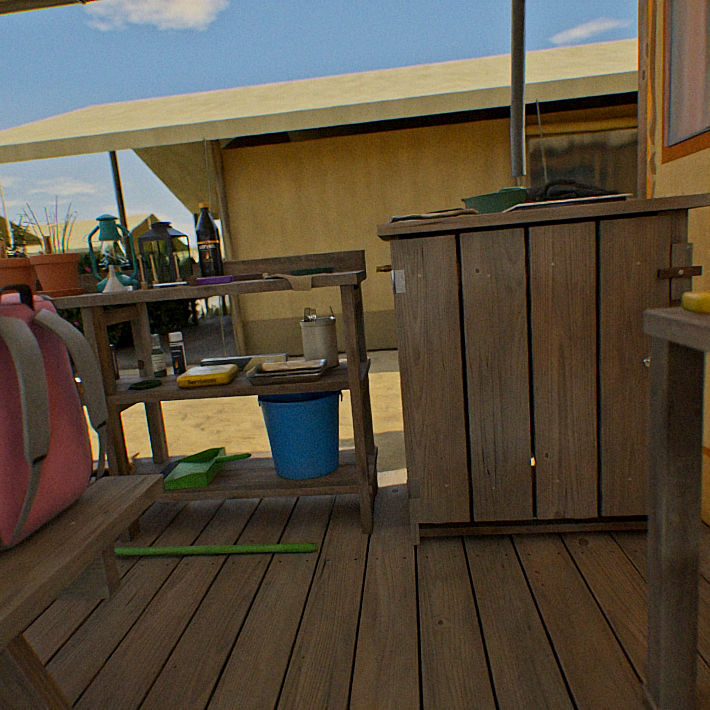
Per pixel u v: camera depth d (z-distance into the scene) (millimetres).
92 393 901
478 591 1334
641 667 1054
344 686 1072
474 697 1018
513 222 1332
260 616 1311
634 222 1335
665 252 1341
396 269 1408
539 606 1260
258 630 1261
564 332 1399
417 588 1401
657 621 709
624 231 1341
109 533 871
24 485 790
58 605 1429
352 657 1150
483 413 1457
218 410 3343
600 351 1404
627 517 1526
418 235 1560
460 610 1269
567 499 1479
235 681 1110
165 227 1784
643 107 1796
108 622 1340
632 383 1407
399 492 1936
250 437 2734
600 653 1099
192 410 3386
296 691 1070
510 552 1493
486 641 1162
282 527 1751
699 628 1145
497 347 1421
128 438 2898
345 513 1809
